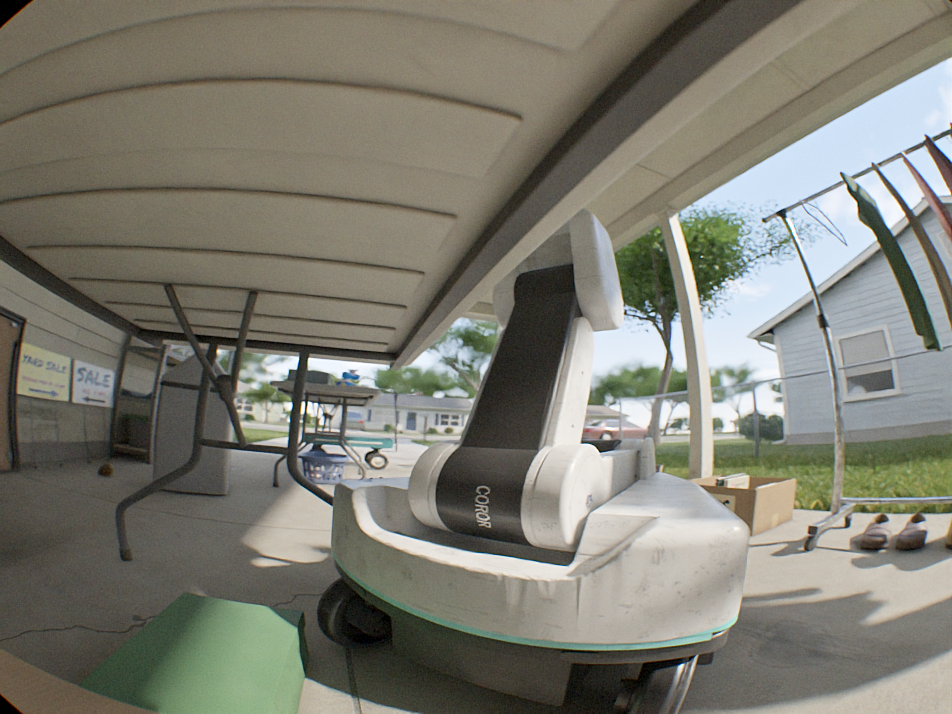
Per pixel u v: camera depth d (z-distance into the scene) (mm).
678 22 83
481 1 84
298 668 285
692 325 1889
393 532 402
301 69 124
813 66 761
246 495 1474
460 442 469
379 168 227
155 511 899
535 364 501
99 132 112
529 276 636
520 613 263
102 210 204
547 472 360
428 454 451
